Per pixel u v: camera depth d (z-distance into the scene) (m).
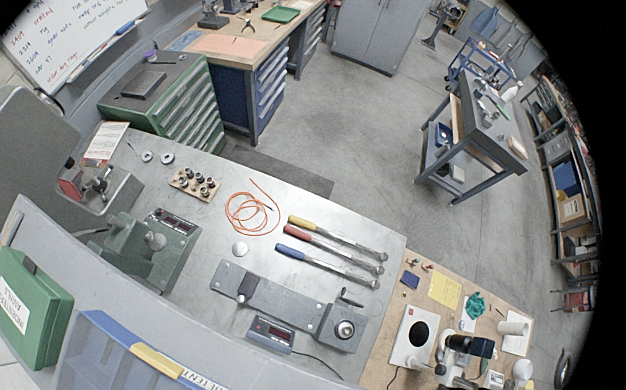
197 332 0.195
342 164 1.903
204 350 0.191
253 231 0.836
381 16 1.580
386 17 1.563
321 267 0.810
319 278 0.800
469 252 1.701
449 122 2.130
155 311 0.199
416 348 0.795
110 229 0.560
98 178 0.715
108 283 0.205
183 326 0.196
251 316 0.763
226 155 1.914
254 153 1.911
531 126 2.361
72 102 0.802
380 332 0.838
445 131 1.816
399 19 1.511
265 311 0.740
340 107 2.094
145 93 0.885
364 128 2.025
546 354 1.344
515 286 1.601
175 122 1.110
